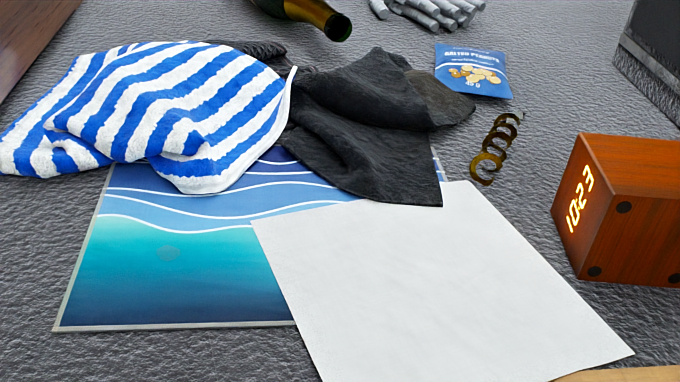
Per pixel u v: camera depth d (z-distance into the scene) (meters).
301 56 0.727
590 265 0.437
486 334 0.391
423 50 0.774
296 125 0.584
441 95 0.642
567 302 0.424
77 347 0.360
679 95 0.651
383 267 0.434
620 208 0.405
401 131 0.585
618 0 1.023
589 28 0.896
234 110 0.578
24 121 0.546
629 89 0.731
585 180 0.445
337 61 0.724
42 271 0.408
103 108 0.505
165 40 0.731
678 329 0.414
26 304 0.383
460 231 0.475
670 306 0.432
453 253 0.453
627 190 0.404
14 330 0.366
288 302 0.399
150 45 0.608
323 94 0.572
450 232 0.473
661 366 0.381
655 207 0.404
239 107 0.581
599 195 0.420
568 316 0.413
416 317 0.398
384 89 0.600
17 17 0.560
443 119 0.596
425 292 0.417
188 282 0.408
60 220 0.451
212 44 0.655
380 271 0.431
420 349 0.376
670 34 0.667
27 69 0.631
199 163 0.479
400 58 0.718
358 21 0.839
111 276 0.406
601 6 0.988
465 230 0.477
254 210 0.476
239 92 0.588
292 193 0.499
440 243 0.461
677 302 0.436
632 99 0.708
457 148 0.584
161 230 0.448
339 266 0.431
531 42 0.830
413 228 0.473
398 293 0.414
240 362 0.361
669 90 0.673
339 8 0.874
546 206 0.519
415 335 0.386
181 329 0.377
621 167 0.427
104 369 0.350
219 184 0.489
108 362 0.354
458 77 0.673
